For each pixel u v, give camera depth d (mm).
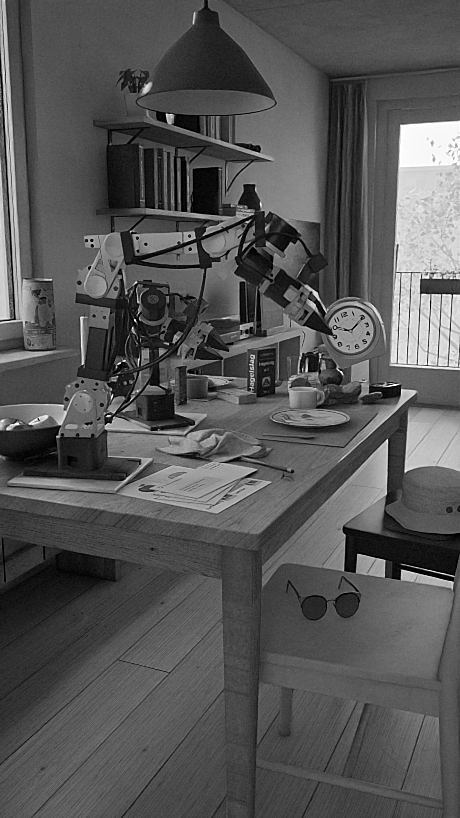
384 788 1415
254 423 1976
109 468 1508
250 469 1549
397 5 3990
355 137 5663
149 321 1789
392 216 5816
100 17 2956
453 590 1671
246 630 1281
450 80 5392
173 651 2299
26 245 2701
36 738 1888
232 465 1578
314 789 1710
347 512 3525
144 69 3280
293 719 1965
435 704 1342
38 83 2653
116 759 1810
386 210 5826
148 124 2935
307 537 3216
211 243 1396
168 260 3616
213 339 1856
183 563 1326
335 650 1427
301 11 4092
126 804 1663
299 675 1423
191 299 3871
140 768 1779
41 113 2681
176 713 1990
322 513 3511
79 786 1719
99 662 2237
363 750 1843
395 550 2009
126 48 3139
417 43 4719
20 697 2061
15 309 2725
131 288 1827
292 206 5137
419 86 5483
